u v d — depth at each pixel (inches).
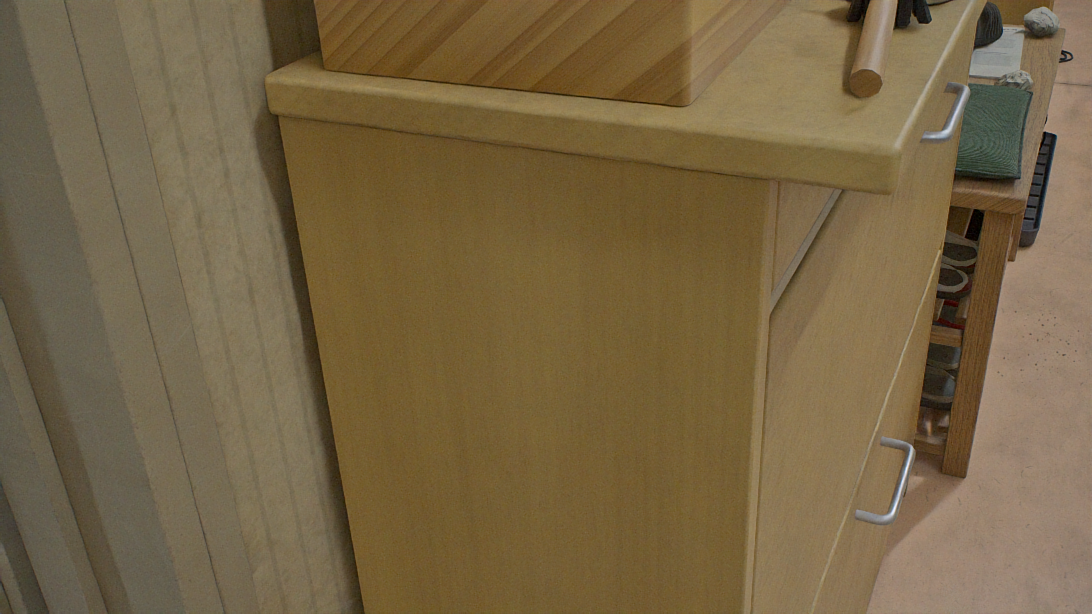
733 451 22.08
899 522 63.29
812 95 19.81
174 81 21.09
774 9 24.14
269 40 23.37
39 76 17.75
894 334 42.78
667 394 22.12
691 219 19.99
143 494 22.11
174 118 21.27
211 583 24.12
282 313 25.47
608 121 19.45
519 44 20.30
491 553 26.78
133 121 19.72
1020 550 60.83
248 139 23.32
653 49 19.25
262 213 24.18
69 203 18.82
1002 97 65.34
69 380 21.34
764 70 21.20
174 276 21.37
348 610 30.63
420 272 23.47
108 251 19.73
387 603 29.61
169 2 20.62
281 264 25.11
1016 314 82.88
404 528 27.79
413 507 27.24
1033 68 74.26
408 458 26.46
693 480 22.89
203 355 23.25
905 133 18.06
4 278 20.68
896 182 17.76
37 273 20.15
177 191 21.69
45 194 18.97
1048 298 84.74
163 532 22.47
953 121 34.43
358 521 28.47
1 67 17.92
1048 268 88.92
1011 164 57.65
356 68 22.10
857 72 19.30
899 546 61.55
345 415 26.73
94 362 20.69
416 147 21.95
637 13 19.06
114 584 24.35
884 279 36.61
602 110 19.64
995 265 59.31
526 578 26.65
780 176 18.51
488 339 23.53
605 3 19.22
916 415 61.73
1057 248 91.88
